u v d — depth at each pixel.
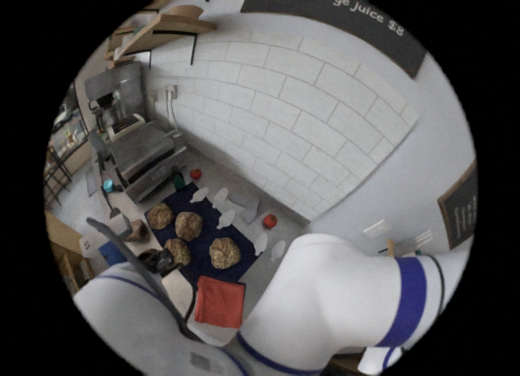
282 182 0.481
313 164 0.369
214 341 0.554
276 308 0.073
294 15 0.092
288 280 0.093
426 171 0.154
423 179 0.171
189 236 0.386
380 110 0.170
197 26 0.119
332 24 0.078
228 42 0.197
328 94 0.220
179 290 0.278
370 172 0.279
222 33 0.173
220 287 0.319
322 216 0.498
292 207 0.543
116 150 0.286
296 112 0.292
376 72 0.119
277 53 0.194
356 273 0.068
